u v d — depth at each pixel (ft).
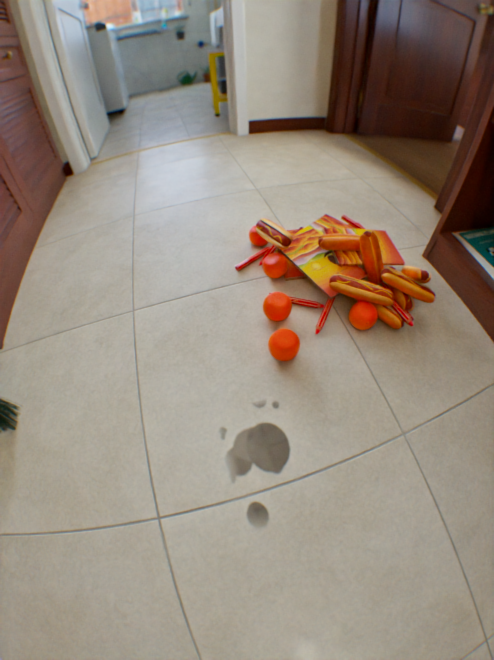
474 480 1.264
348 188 3.087
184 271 2.257
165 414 1.575
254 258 2.269
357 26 2.750
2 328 1.903
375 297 1.784
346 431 1.500
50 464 1.363
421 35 2.772
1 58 1.466
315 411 1.576
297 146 3.943
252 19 2.692
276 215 2.709
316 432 1.505
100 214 2.908
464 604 0.856
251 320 1.955
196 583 1.054
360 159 3.689
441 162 3.951
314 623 0.924
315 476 1.366
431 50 3.010
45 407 1.575
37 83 2.424
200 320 1.964
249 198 2.922
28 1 1.351
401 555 1.088
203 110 5.792
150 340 1.874
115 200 3.082
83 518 1.204
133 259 2.379
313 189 3.047
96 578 1.019
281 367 1.744
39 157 2.712
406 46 2.977
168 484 1.346
